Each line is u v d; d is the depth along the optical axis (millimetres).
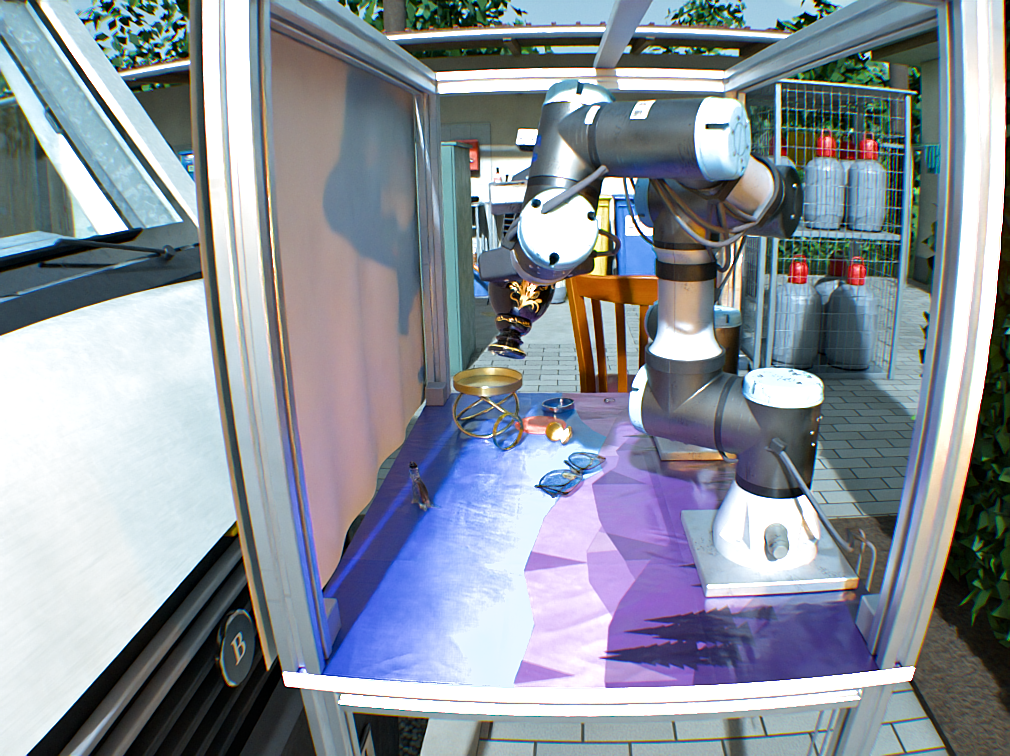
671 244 732
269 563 572
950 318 478
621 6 710
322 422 768
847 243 7120
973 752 1141
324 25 612
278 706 1085
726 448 759
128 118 1645
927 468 513
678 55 6406
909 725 1277
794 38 792
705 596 716
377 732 1437
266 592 581
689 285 742
